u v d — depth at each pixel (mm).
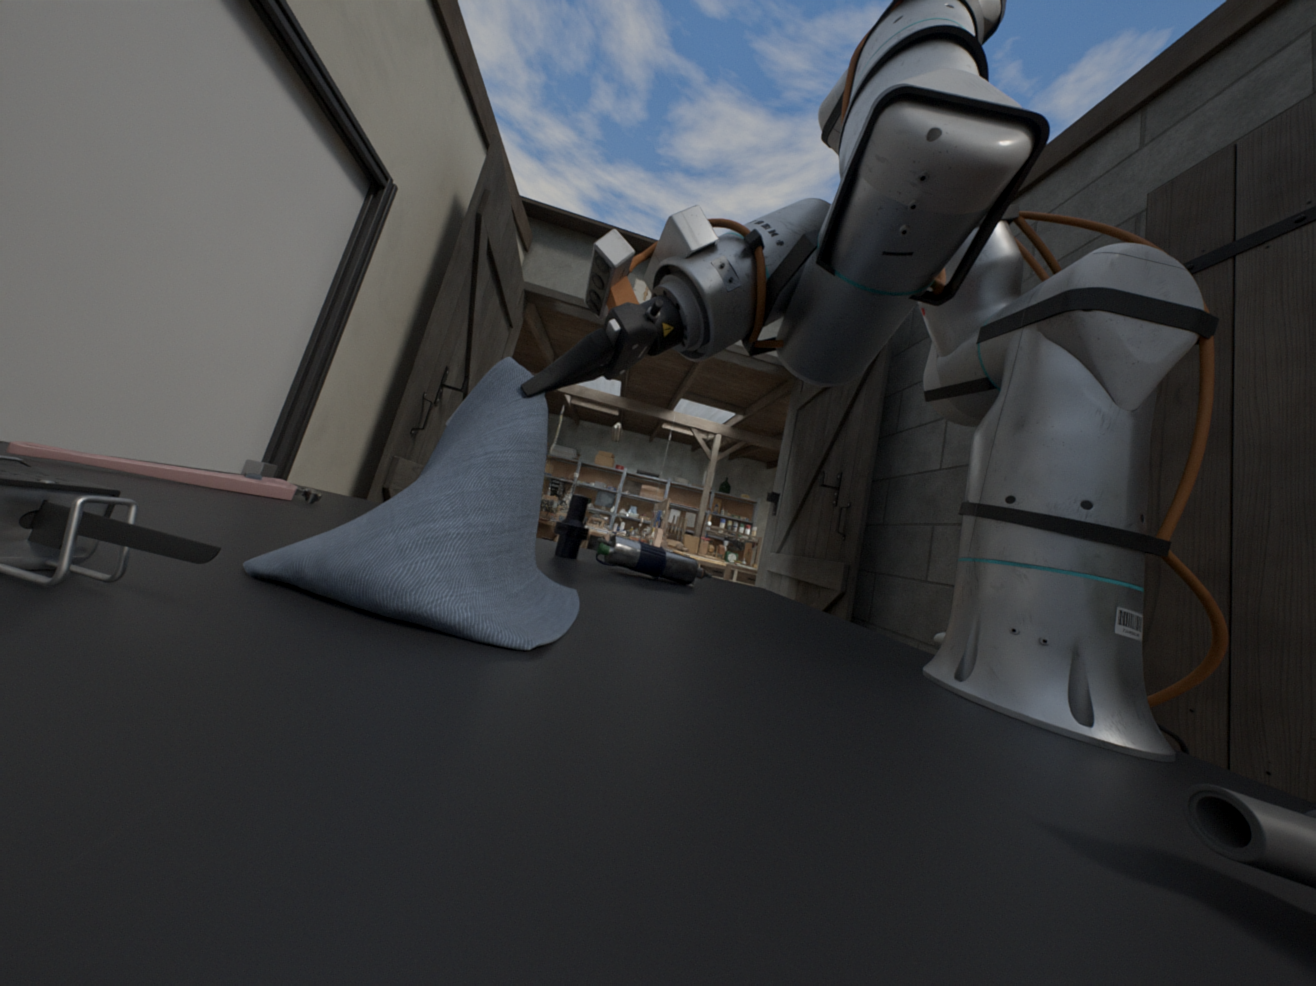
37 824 68
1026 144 224
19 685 99
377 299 1264
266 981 55
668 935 74
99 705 99
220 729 100
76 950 54
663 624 342
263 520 393
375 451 1448
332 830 80
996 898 104
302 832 78
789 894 90
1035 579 324
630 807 106
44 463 429
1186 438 775
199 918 60
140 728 95
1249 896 133
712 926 78
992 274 433
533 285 2412
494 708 141
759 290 347
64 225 524
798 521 2102
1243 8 854
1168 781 234
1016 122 227
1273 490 657
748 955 74
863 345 345
